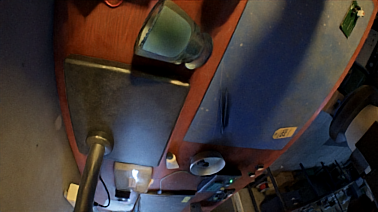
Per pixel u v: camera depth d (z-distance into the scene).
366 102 0.124
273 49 0.261
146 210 0.699
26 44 0.140
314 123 1.766
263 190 2.345
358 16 0.198
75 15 0.187
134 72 0.234
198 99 0.319
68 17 0.186
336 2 0.193
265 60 0.274
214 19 0.225
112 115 0.277
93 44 0.224
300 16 0.220
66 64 0.203
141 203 0.626
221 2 0.208
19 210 0.127
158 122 0.300
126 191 0.526
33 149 0.195
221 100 0.316
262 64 0.279
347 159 3.608
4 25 0.087
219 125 0.369
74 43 0.215
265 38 0.247
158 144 0.341
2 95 0.112
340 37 0.244
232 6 0.213
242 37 0.244
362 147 0.106
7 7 0.080
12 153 0.136
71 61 0.204
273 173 2.553
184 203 0.662
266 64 0.280
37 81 0.191
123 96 0.255
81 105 0.254
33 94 0.186
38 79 0.193
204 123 0.359
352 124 0.139
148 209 0.688
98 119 0.279
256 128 0.394
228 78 0.292
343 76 0.321
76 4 0.177
